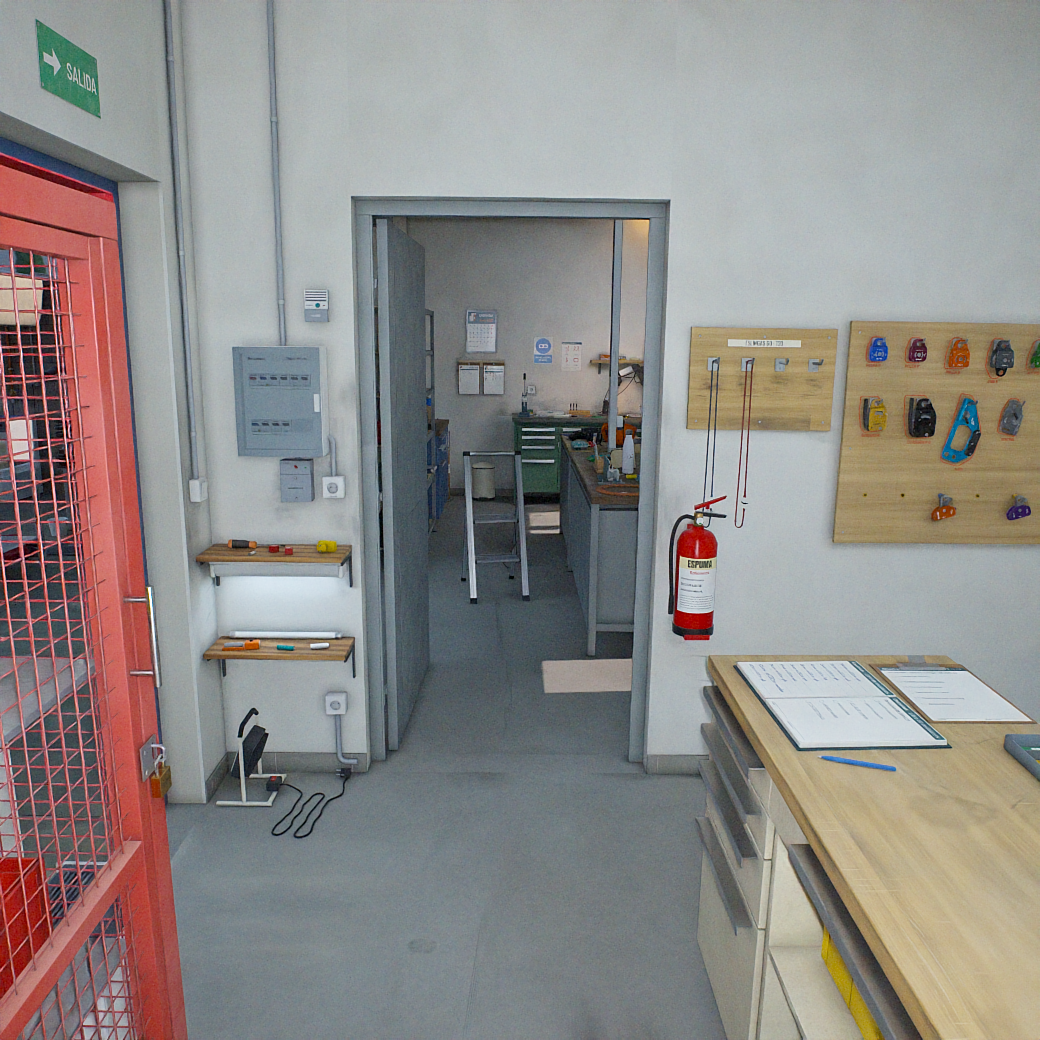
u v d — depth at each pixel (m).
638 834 2.947
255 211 2.925
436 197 2.943
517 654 4.634
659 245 3.045
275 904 2.555
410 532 3.757
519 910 2.544
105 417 1.144
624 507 5.010
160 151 2.653
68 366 1.148
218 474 3.112
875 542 3.142
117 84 2.353
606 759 3.478
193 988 2.212
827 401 3.055
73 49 2.105
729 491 3.140
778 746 1.658
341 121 2.868
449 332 8.971
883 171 2.913
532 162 2.900
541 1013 2.148
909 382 3.023
